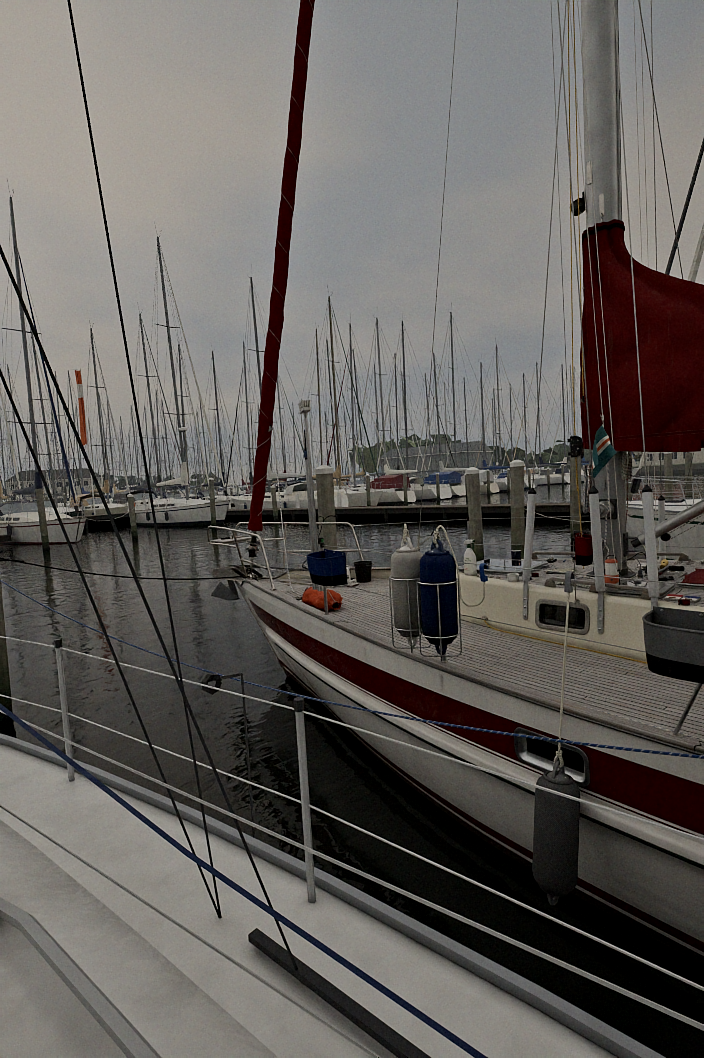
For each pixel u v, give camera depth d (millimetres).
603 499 3912
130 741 5000
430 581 2955
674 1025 2193
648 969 2442
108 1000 786
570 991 2362
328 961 1518
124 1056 760
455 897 2925
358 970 983
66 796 2384
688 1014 2233
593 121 3715
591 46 3677
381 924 1643
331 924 1648
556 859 2432
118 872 1897
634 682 2891
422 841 3389
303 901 1743
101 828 2149
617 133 3680
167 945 1585
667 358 3407
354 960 1519
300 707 1686
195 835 2093
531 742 2843
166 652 1261
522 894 2917
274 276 5835
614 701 2675
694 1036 2147
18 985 878
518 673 3120
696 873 2245
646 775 2329
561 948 2575
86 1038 787
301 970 1437
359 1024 1297
